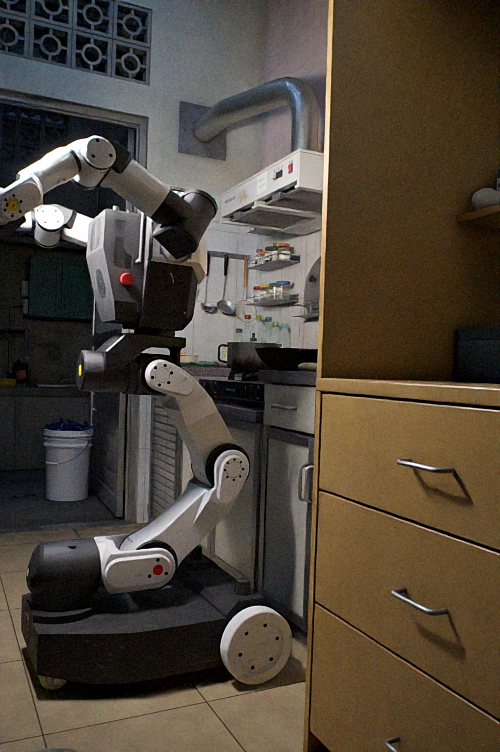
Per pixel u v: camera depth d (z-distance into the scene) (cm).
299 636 198.3
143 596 185.6
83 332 567.1
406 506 111.8
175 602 181.8
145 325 174.0
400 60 144.3
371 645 119.8
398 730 112.1
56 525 328.2
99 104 324.2
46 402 493.7
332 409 133.7
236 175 358.4
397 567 113.6
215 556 253.4
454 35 151.0
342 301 139.4
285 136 338.7
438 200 150.2
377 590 118.6
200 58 347.0
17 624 203.1
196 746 140.9
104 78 324.9
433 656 104.7
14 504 372.3
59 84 315.4
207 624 169.1
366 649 121.1
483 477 96.0
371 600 120.1
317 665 136.6
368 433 122.3
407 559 111.2
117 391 177.1
